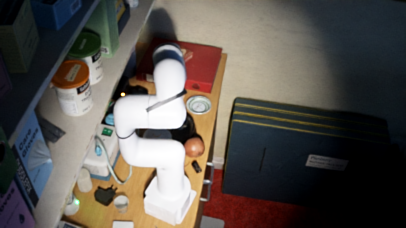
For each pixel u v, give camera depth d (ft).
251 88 6.673
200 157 4.872
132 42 4.258
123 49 4.176
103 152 4.461
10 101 2.272
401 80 6.027
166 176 3.934
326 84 6.346
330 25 5.601
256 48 6.102
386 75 6.015
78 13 2.871
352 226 7.461
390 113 6.525
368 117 6.671
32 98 2.294
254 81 6.559
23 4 2.332
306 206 7.697
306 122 6.403
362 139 6.212
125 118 3.227
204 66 5.725
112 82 3.844
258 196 7.700
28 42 2.440
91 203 4.391
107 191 4.425
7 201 2.430
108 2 3.688
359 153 6.420
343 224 7.486
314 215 7.602
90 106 3.582
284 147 6.614
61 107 3.514
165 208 4.116
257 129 6.424
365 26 5.506
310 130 6.291
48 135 3.363
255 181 7.383
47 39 2.661
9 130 2.129
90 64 3.641
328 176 6.951
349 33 5.633
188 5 5.775
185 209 4.325
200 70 5.659
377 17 5.373
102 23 3.793
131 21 4.510
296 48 5.976
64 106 3.462
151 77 5.612
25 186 2.728
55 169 3.163
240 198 7.805
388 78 6.047
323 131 6.285
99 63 3.732
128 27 4.433
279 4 5.518
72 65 3.437
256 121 6.368
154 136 4.558
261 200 7.791
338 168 6.757
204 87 5.531
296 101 6.703
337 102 6.564
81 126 3.469
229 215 7.552
